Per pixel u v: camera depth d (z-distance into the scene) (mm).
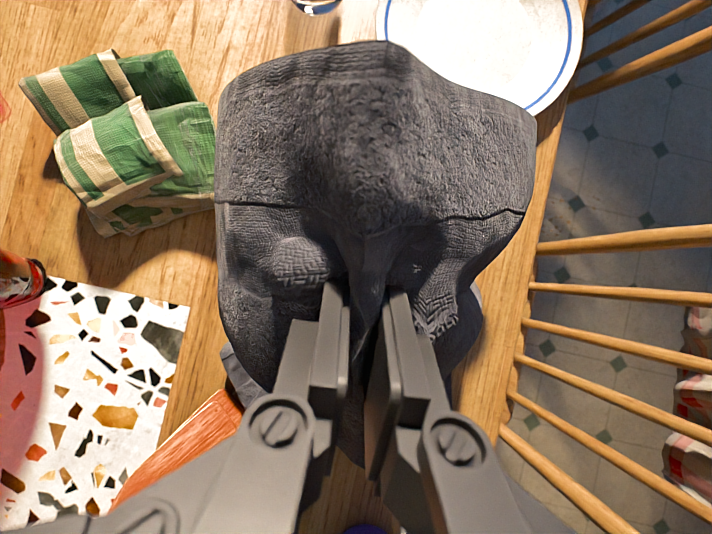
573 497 442
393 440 66
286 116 89
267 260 98
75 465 294
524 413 1058
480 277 310
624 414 1066
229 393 284
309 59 81
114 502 233
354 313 90
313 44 312
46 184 301
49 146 303
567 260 1076
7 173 301
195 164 270
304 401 61
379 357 82
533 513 55
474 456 59
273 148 94
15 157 301
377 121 70
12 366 295
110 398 297
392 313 84
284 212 96
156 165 264
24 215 300
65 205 301
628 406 420
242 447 52
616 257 1081
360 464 134
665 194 1092
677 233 390
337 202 81
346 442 131
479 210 101
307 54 82
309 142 86
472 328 160
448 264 99
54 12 306
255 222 98
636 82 1101
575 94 581
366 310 84
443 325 100
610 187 1088
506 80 309
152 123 267
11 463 293
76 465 294
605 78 529
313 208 92
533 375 1062
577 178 1085
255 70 96
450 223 94
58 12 306
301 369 75
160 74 275
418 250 95
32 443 294
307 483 61
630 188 1089
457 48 308
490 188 104
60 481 294
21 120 303
